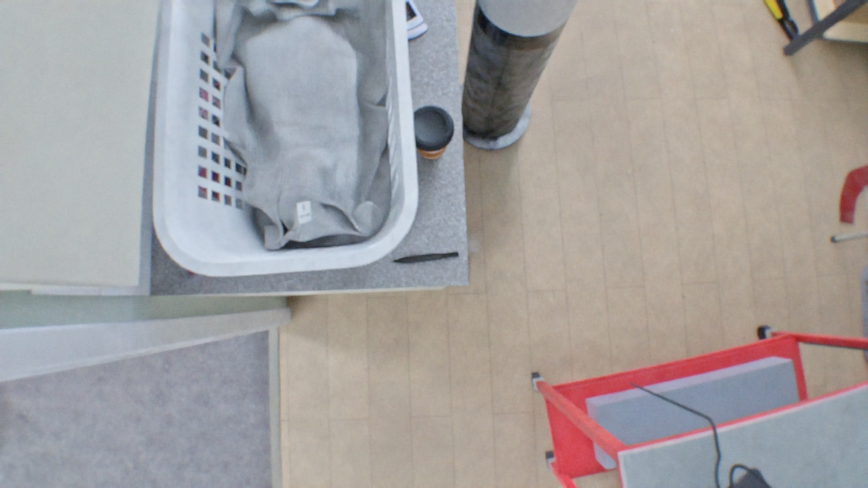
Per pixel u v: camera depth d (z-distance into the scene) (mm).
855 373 1733
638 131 1868
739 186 1837
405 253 902
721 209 1825
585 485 1687
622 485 885
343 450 1707
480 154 1856
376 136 886
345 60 815
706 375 1495
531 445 1708
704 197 1830
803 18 1943
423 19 967
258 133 879
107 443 1706
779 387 1421
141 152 406
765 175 1844
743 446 870
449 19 967
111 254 360
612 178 1842
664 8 1943
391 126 821
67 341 648
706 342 1756
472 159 1853
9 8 253
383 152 925
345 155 837
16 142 266
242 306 1360
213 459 1701
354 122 846
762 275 1789
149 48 418
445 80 949
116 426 1715
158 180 666
